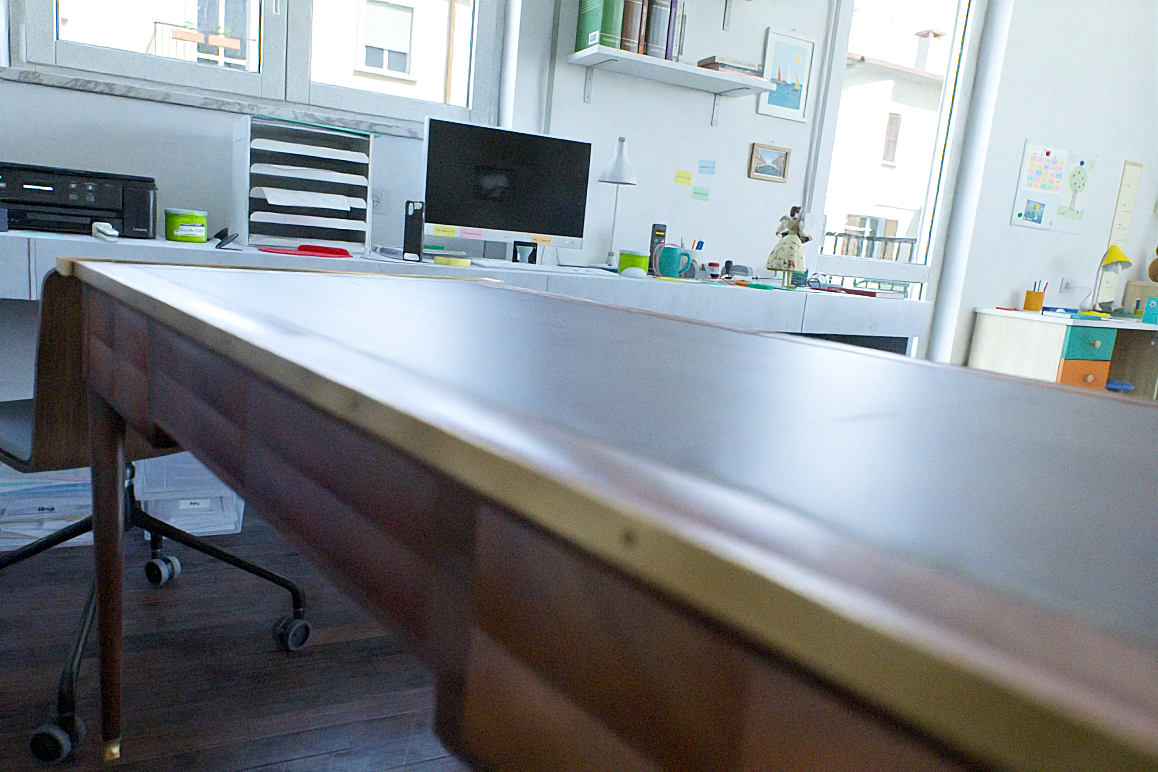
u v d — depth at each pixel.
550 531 0.314
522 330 0.810
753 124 3.103
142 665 1.508
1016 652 0.208
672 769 0.287
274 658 1.573
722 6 2.941
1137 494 0.384
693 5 2.888
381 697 1.478
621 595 0.303
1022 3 3.607
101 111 2.171
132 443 1.309
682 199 3.030
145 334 0.855
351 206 2.165
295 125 2.086
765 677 0.254
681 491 0.319
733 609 0.242
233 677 1.497
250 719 1.378
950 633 0.215
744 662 0.260
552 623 0.337
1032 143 3.808
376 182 2.525
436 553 0.408
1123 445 0.503
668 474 0.341
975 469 0.403
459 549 0.391
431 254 2.334
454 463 0.360
